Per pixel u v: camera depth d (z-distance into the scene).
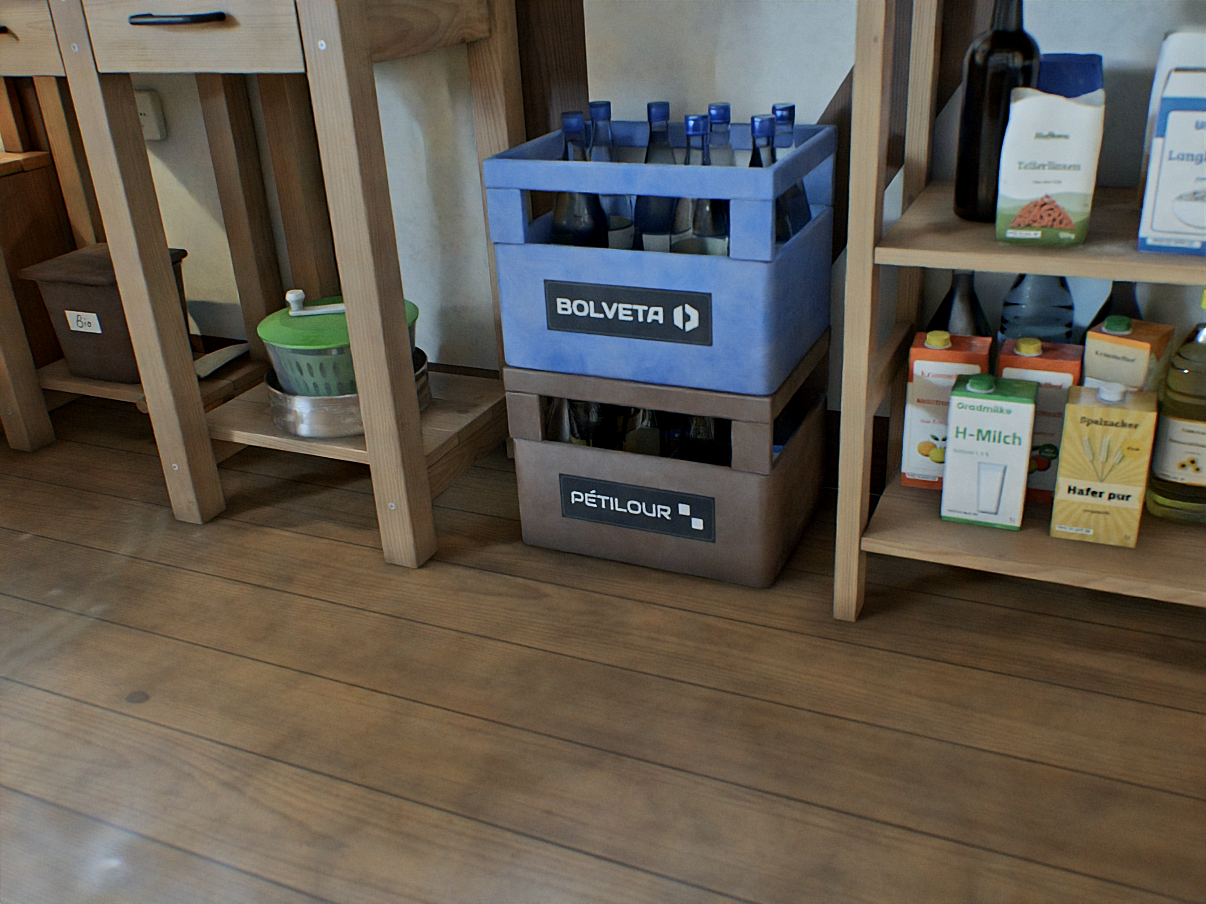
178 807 1.168
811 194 1.512
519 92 1.650
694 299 1.346
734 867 1.055
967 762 1.165
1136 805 1.098
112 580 1.590
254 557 1.627
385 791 1.173
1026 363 1.338
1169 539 1.308
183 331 1.636
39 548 1.686
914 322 1.515
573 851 1.083
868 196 1.179
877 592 1.459
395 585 1.537
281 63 1.322
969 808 1.106
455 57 1.687
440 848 1.096
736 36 1.504
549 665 1.355
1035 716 1.224
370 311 1.419
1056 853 1.049
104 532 1.721
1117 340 1.281
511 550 1.606
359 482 1.829
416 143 1.775
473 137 1.729
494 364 1.888
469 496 1.764
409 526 1.544
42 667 1.407
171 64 1.389
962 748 1.184
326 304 1.722
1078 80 1.236
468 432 1.671
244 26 1.322
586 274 1.393
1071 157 1.122
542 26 1.609
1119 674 1.281
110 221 1.541
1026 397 1.279
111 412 2.158
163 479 1.878
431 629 1.437
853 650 1.349
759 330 1.328
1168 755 1.158
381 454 1.511
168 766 1.226
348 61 1.293
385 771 1.200
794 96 1.505
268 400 1.792
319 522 1.713
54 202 2.125
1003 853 1.052
